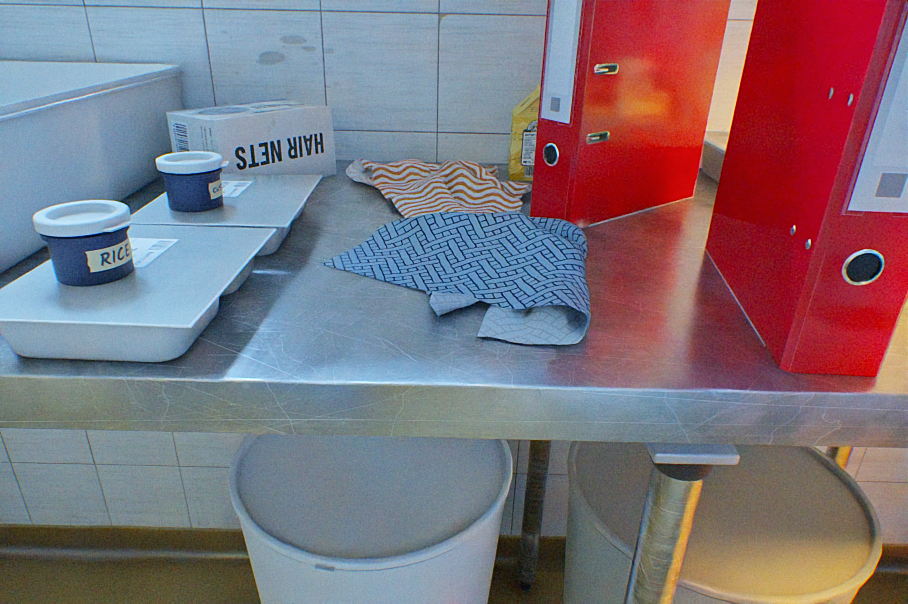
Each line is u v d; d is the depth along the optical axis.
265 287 0.628
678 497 0.559
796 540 0.812
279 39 1.089
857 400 0.474
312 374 0.481
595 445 0.982
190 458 1.488
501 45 1.089
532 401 0.477
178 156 0.725
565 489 1.517
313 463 0.930
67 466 1.502
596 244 0.763
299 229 0.792
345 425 0.488
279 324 0.555
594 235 0.794
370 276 0.656
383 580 0.777
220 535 1.588
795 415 0.480
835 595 0.728
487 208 0.882
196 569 1.580
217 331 0.541
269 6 1.067
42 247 0.710
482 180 0.908
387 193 0.930
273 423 0.488
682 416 0.481
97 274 0.516
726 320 0.580
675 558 0.592
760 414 0.480
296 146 0.971
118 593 1.511
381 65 1.105
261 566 0.846
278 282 0.639
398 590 0.792
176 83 1.043
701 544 0.802
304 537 0.800
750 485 0.905
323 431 0.491
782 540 0.811
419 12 1.069
